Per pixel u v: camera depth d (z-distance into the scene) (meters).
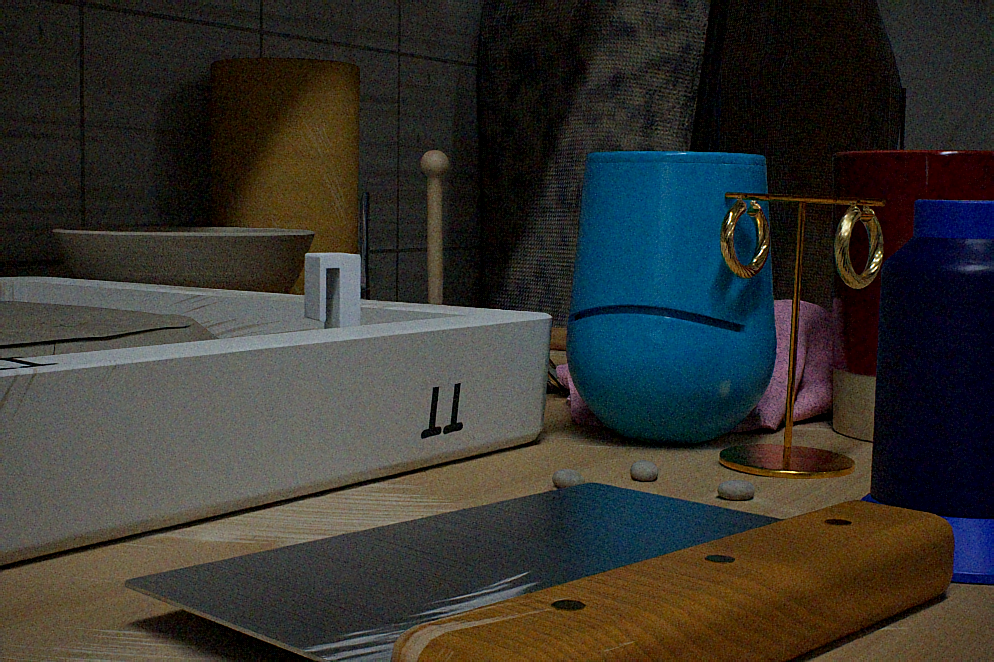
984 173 0.491
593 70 1.026
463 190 1.123
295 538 0.360
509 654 0.210
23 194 0.769
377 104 1.024
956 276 0.333
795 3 1.385
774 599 0.256
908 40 1.642
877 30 1.518
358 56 1.002
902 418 0.345
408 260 1.068
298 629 0.250
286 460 0.395
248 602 0.266
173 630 0.281
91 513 0.340
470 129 1.125
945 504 0.339
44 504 0.329
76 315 0.490
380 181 1.033
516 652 0.211
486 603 0.268
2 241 0.760
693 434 0.496
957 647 0.278
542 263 1.074
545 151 1.076
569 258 1.038
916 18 1.635
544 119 1.075
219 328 0.583
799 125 1.378
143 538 0.357
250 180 0.814
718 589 0.248
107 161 0.817
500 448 0.486
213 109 0.833
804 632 0.264
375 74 1.019
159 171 0.851
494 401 0.476
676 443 0.503
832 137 1.368
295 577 0.285
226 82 0.817
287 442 0.395
